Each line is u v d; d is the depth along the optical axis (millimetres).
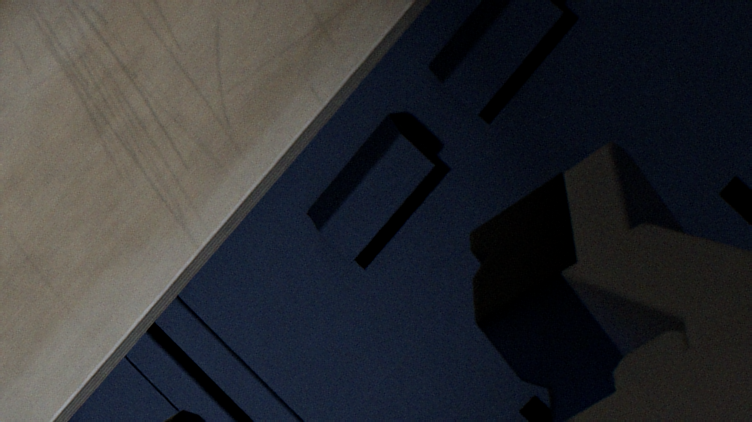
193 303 518
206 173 398
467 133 472
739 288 118
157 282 405
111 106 406
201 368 520
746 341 100
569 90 457
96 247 410
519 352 143
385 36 379
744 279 118
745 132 437
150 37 400
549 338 142
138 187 405
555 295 140
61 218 413
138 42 401
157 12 399
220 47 394
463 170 474
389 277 489
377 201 481
